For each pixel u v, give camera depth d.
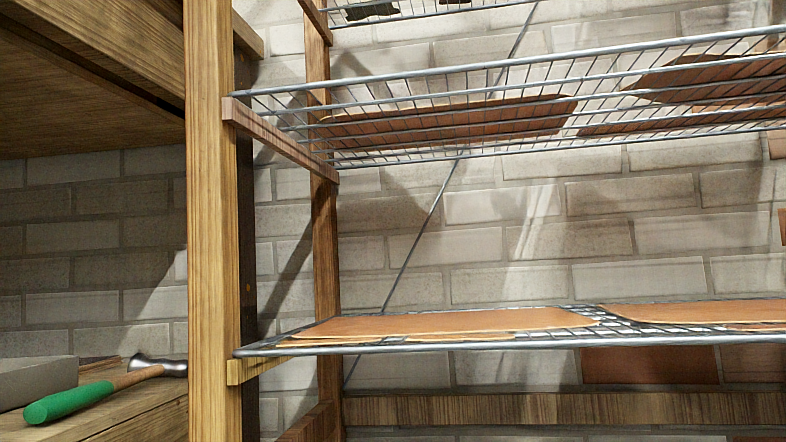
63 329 1.057
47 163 1.098
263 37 1.047
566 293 0.905
